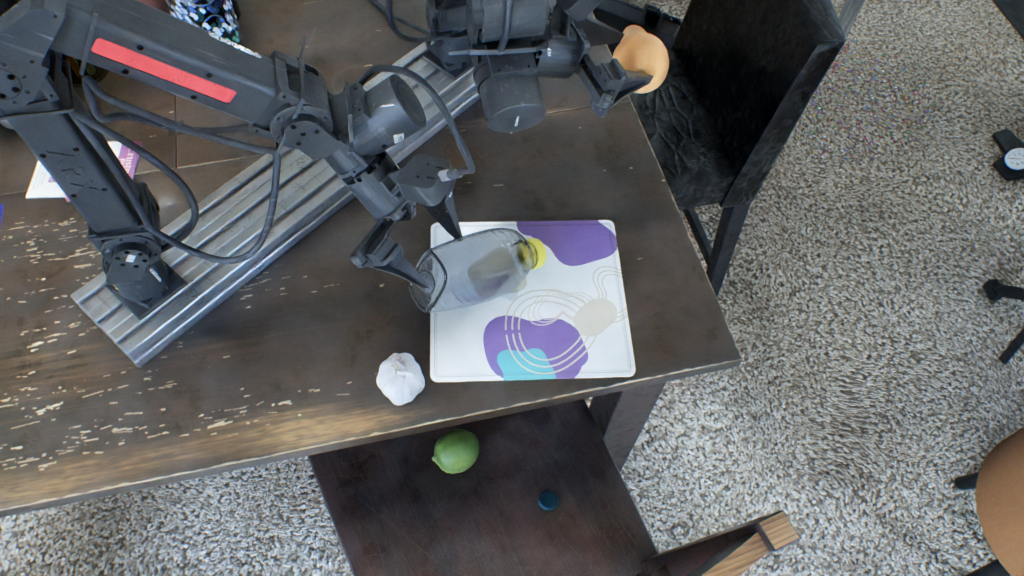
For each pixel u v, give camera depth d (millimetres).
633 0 2733
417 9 1298
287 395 926
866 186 2328
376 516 1144
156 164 727
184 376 933
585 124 1177
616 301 1011
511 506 1161
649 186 1119
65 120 683
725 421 1910
